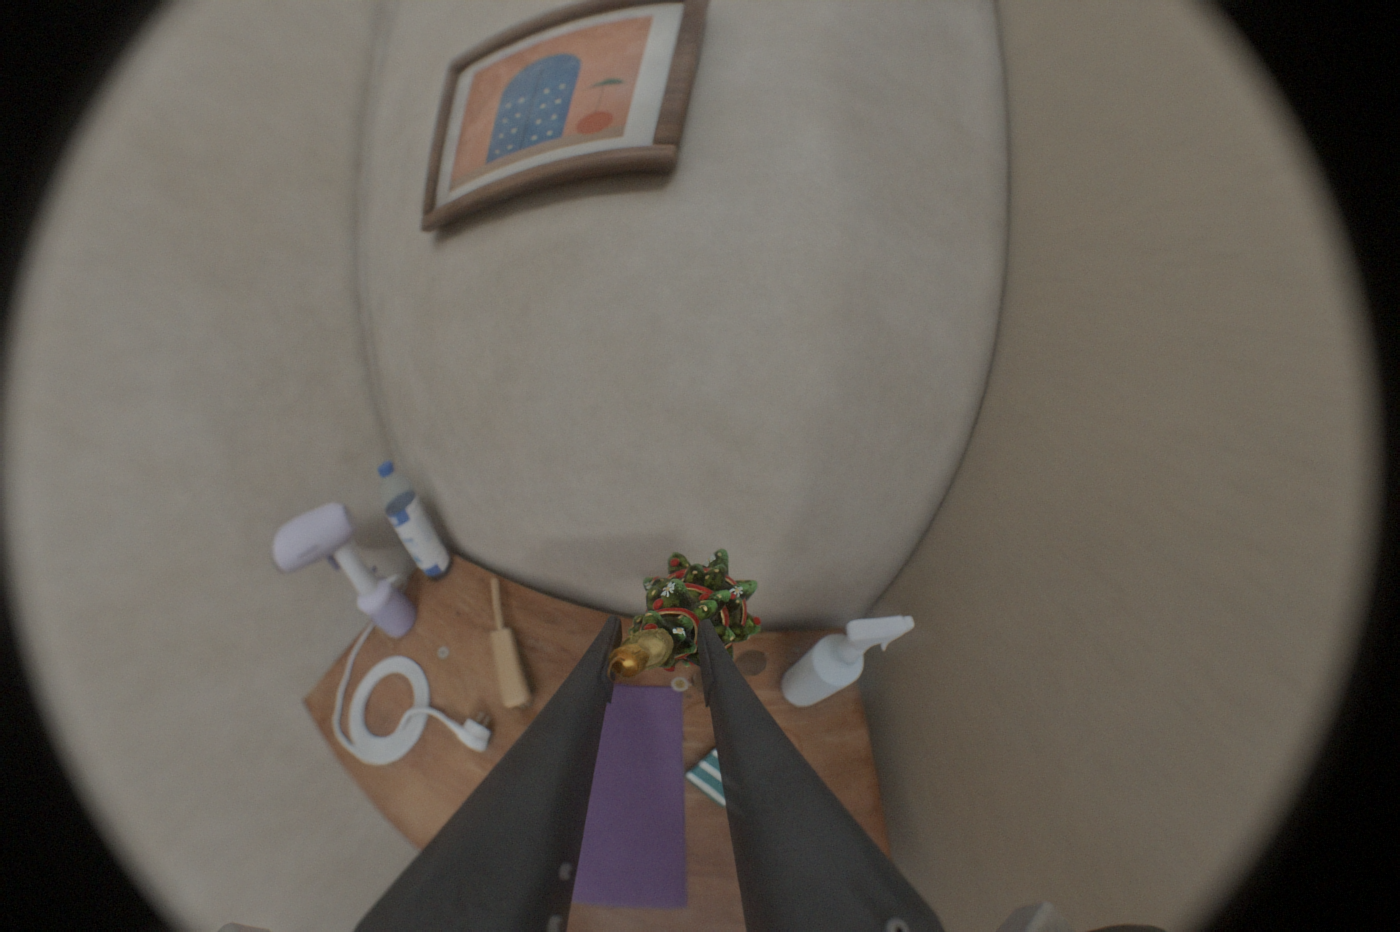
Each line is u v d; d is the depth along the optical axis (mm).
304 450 123
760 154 118
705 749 196
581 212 158
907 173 92
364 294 173
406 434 307
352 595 186
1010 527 129
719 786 143
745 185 138
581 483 294
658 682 289
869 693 263
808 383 217
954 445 215
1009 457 140
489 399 257
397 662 165
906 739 141
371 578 186
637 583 369
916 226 120
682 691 278
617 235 171
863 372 203
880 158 93
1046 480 92
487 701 193
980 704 83
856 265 158
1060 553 66
